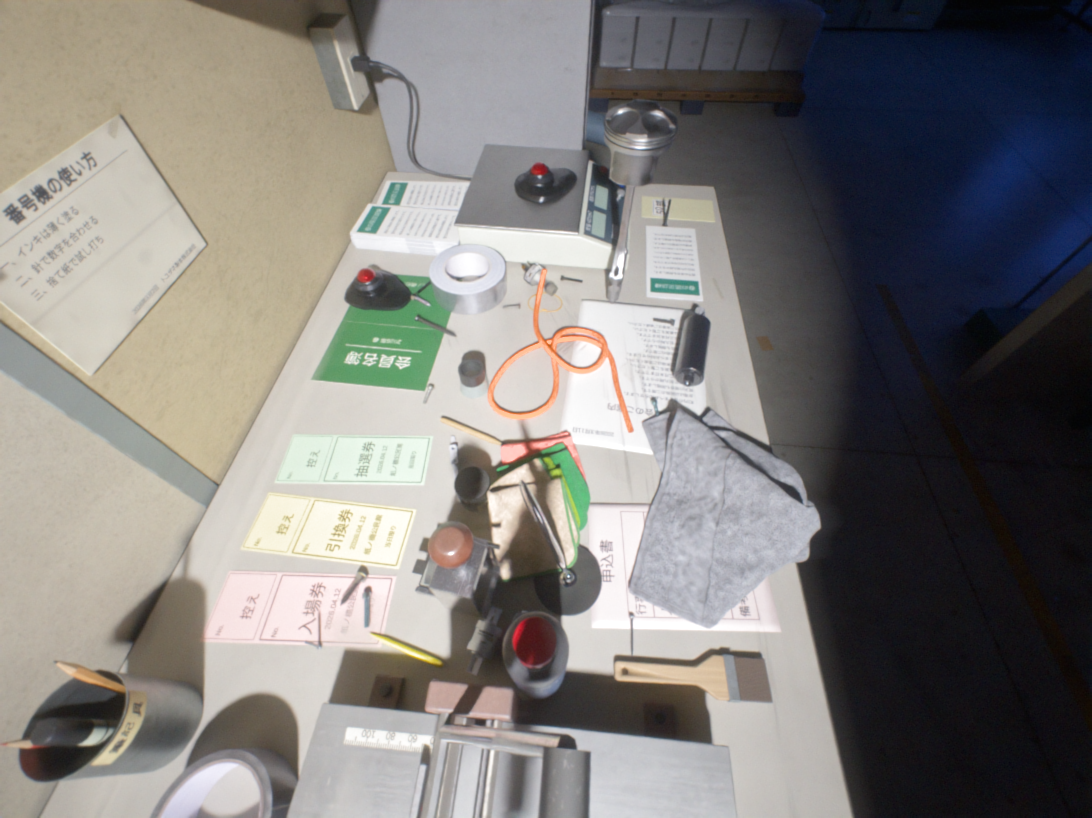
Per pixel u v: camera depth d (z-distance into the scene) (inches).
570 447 25.81
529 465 23.93
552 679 14.78
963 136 114.75
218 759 16.61
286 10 28.13
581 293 33.53
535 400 28.09
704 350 28.33
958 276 85.19
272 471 25.38
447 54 36.97
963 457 63.81
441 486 24.85
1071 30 154.25
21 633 16.54
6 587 16.00
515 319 32.03
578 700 19.32
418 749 16.51
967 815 42.81
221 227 24.18
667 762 16.30
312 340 30.92
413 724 16.93
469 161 43.73
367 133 39.25
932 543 57.04
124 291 19.18
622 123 24.03
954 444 64.98
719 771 16.16
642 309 32.53
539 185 33.75
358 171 38.14
